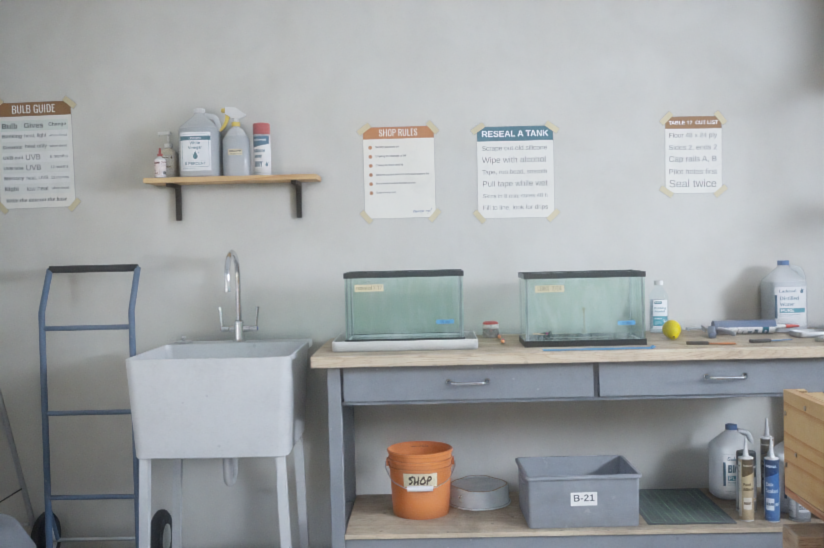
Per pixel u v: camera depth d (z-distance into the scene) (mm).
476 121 3664
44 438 3482
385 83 3667
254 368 3087
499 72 3657
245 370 3088
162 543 3539
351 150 3677
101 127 3693
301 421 3433
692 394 3096
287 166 3683
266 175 3516
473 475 3603
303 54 3670
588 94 3652
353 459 3599
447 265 3682
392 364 3055
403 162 3672
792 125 3641
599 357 3041
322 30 3666
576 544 3129
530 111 3659
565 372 3101
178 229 3699
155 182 3525
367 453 3710
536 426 3694
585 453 3693
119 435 3727
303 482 3542
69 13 3683
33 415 3732
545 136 3658
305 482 3718
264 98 3678
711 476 3516
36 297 3718
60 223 3708
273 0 3666
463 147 3668
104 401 3724
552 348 3135
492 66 3657
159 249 3703
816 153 3642
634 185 3659
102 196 3701
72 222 3706
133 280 3523
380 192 3677
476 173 3670
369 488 3714
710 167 3649
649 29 3641
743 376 3051
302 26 3667
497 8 3650
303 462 3556
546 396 3105
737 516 3238
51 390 3727
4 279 3718
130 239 3704
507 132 3661
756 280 3660
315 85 3672
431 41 3658
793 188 3647
